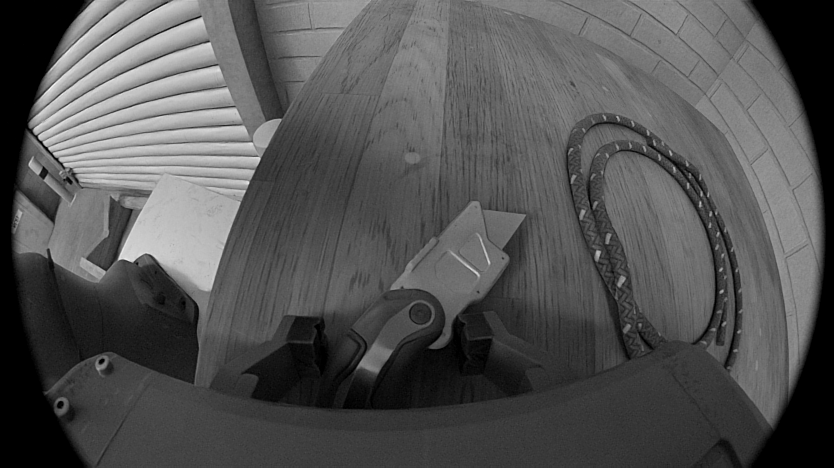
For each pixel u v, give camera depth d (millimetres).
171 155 777
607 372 52
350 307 108
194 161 796
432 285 101
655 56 351
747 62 176
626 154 174
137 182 956
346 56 185
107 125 527
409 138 149
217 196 317
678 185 173
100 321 103
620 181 158
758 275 150
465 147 150
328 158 138
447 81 178
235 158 798
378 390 77
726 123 304
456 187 138
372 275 114
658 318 117
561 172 152
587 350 107
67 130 460
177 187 316
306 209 124
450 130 155
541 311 114
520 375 74
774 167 178
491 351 83
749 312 125
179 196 310
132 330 142
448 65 189
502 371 80
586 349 108
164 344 180
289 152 138
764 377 90
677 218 154
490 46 216
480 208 118
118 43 264
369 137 147
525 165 150
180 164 808
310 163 136
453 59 195
